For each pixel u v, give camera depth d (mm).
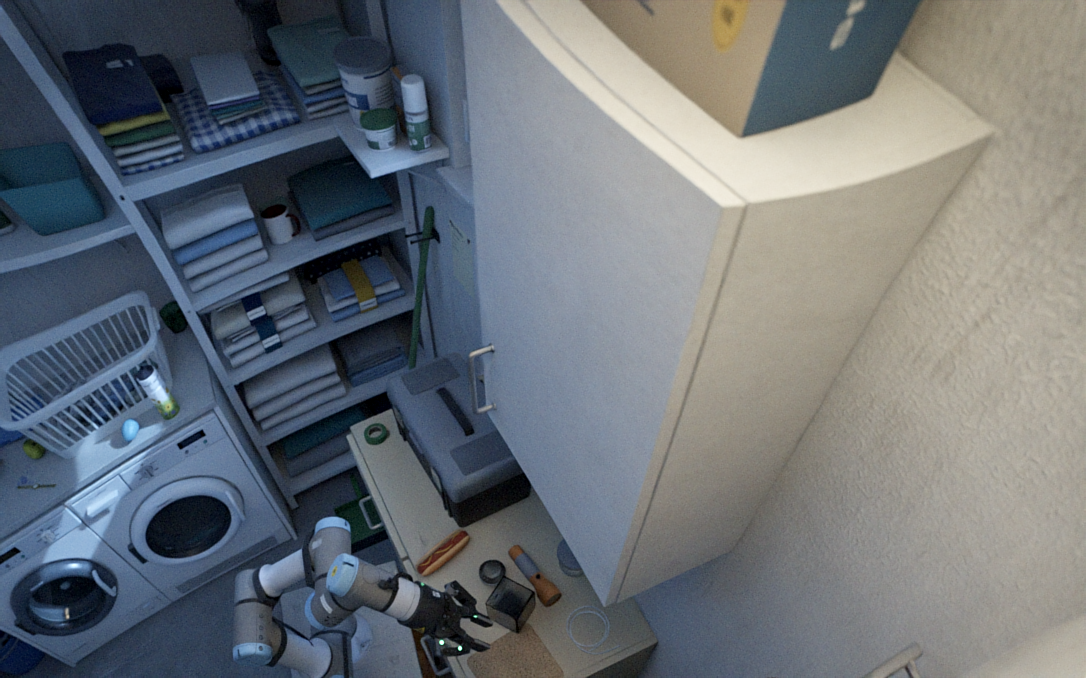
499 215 532
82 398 1460
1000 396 359
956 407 401
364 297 1692
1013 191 304
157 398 1433
